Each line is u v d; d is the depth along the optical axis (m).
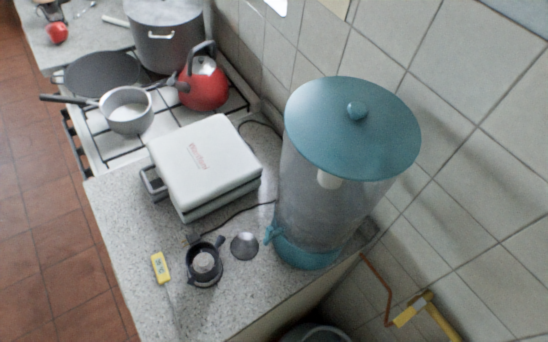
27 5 1.385
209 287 0.777
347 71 0.714
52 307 1.502
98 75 1.145
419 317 0.858
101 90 1.103
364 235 0.891
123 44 1.289
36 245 1.660
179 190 0.807
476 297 0.659
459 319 0.729
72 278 1.583
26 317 1.470
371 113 0.532
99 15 1.388
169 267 0.801
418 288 0.811
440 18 0.494
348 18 0.650
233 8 1.046
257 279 0.802
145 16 1.033
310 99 0.547
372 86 0.585
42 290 1.540
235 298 0.772
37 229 1.708
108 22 1.365
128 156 1.011
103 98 0.990
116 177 0.935
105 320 1.490
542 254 0.507
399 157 0.492
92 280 1.585
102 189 0.909
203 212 0.854
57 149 2.010
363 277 1.031
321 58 0.772
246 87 1.154
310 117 0.521
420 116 0.597
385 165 0.481
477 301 0.661
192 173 0.839
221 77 1.066
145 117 0.986
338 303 1.293
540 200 0.477
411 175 0.676
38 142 2.028
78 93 1.086
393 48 0.588
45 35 1.279
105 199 0.892
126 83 1.133
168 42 1.073
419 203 0.689
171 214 0.883
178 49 1.105
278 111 1.068
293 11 0.790
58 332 1.447
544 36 0.399
